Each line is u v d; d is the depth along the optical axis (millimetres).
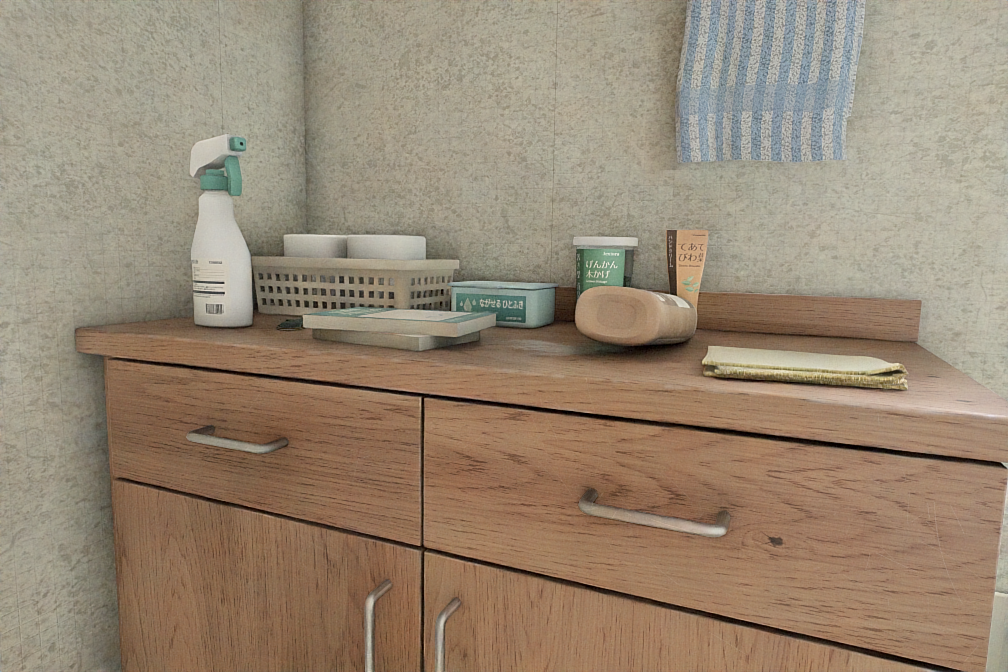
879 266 762
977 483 403
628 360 580
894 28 732
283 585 654
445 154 979
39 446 721
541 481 525
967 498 406
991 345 726
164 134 840
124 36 782
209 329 751
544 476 523
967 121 714
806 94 707
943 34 714
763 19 710
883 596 431
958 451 404
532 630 543
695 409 467
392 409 578
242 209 969
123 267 800
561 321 911
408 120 999
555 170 911
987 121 706
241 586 679
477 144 956
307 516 632
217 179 763
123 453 735
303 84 1072
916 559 421
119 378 725
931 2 716
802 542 448
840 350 667
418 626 591
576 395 503
